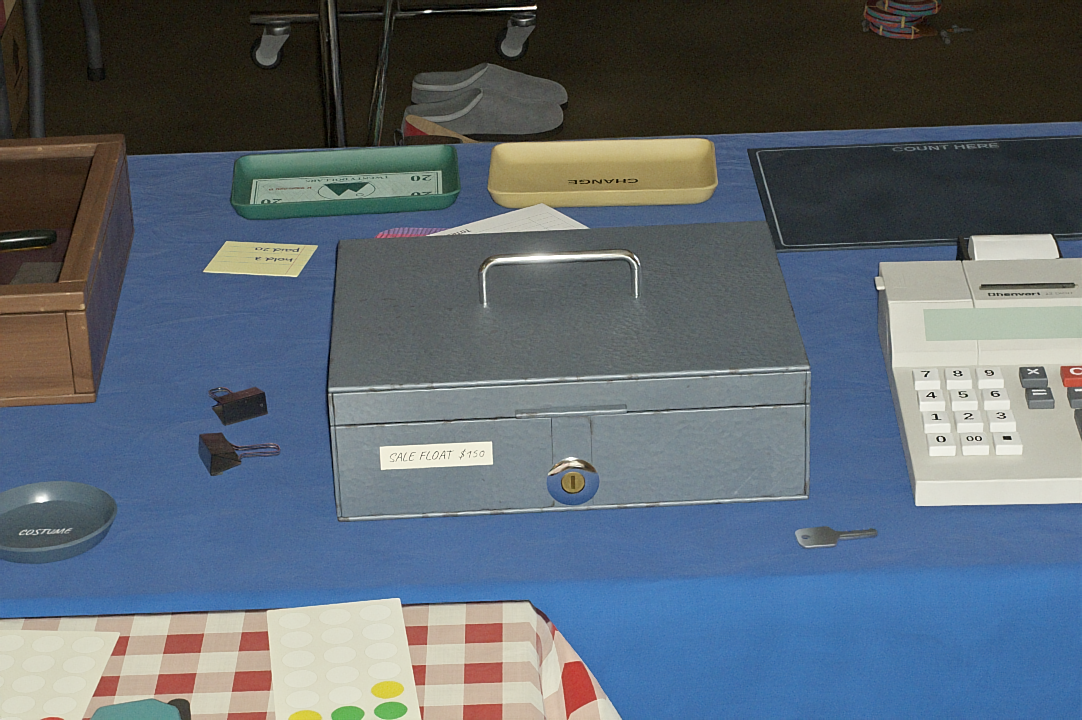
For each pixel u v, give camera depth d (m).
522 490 1.720
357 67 4.792
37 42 4.191
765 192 2.200
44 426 1.863
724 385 1.694
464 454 1.707
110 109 4.637
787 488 1.726
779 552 1.672
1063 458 1.723
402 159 2.279
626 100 4.593
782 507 1.724
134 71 4.812
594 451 1.710
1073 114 4.462
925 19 4.858
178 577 1.668
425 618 1.614
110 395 1.904
